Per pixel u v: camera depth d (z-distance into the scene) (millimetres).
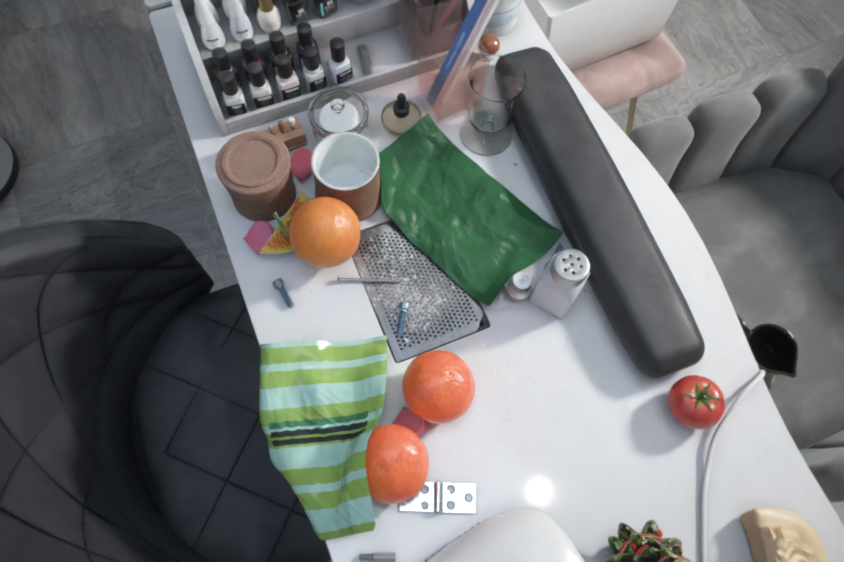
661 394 785
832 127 1168
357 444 706
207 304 1130
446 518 726
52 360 878
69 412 905
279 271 832
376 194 837
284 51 892
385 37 966
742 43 1973
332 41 872
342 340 800
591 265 809
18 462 777
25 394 822
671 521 731
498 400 777
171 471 1022
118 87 1852
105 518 864
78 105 1826
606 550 718
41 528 731
